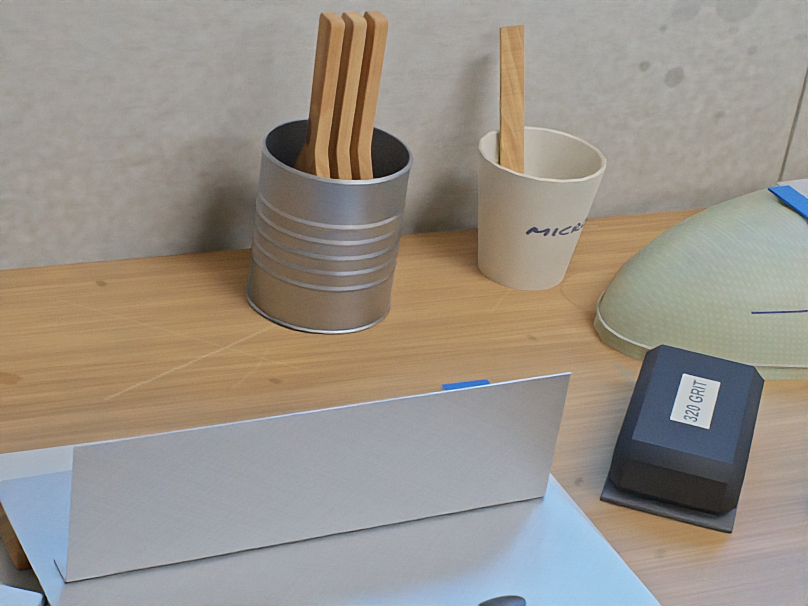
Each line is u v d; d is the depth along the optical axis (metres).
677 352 1.032
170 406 0.986
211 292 1.099
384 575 0.847
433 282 1.144
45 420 0.960
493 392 0.866
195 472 0.812
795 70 1.275
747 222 1.117
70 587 0.812
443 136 1.185
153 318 1.064
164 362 1.024
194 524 0.827
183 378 1.012
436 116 1.175
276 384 1.019
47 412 0.967
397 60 1.143
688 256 1.097
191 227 1.144
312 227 1.039
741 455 0.954
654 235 1.240
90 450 0.781
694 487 0.943
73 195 1.100
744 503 0.974
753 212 1.127
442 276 1.152
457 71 1.165
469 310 1.119
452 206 1.216
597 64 1.205
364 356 1.056
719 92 1.258
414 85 1.157
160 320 1.063
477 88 1.177
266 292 1.074
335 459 0.844
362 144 1.057
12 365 1.002
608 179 1.257
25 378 0.992
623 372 1.077
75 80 1.063
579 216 1.129
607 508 0.954
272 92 1.119
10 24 1.030
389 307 1.105
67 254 1.119
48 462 0.925
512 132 1.154
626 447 0.948
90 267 1.107
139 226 1.129
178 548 0.830
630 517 0.950
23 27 1.034
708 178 1.293
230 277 1.117
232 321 1.072
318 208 1.033
